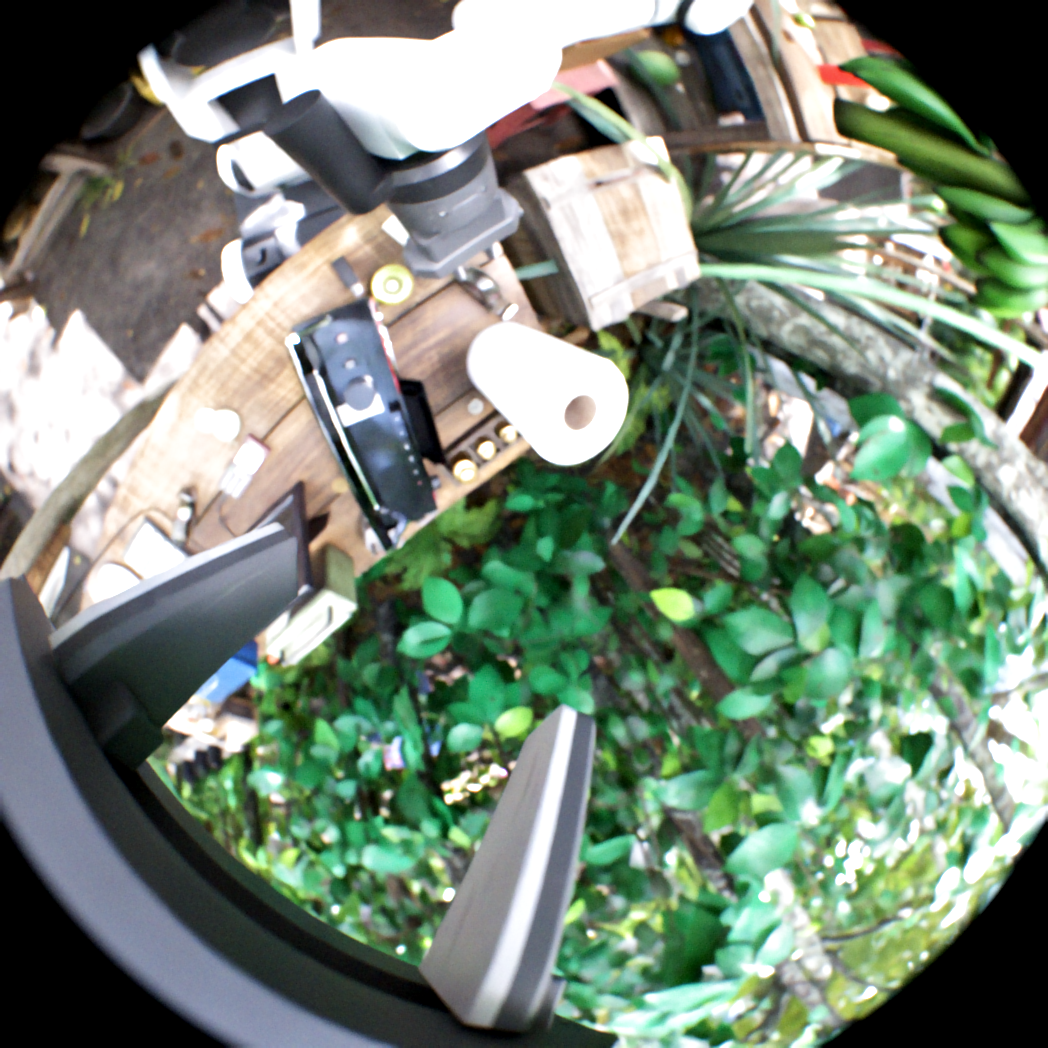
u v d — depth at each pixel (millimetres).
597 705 1069
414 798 849
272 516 475
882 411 567
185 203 389
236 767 1331
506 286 436
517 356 364
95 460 220
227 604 51
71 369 401
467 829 785
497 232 250
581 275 640
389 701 1252
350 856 686
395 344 429
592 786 774
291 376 388
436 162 127
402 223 191
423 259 253
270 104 123
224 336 304
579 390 335
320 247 299
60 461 508
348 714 1204
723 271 754
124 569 365
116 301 423
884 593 617
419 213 171
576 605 1096
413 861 781
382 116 74
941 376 382
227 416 361
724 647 717
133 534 360
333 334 284
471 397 531
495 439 572
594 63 314
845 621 569
